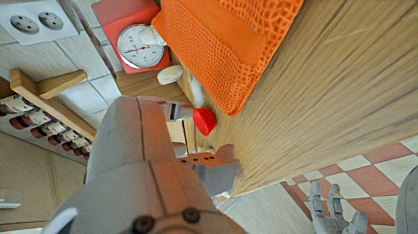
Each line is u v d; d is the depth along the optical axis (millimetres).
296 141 175
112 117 75
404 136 96
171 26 261
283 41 134
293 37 125
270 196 1647
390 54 85
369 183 971
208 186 101
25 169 481
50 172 570
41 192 493
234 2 130
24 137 527
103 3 322
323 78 120
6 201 370
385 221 996
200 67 231
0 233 349
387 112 98
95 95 561
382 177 893
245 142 281
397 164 805
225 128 330
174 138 589
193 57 243
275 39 123
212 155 116
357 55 97
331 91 119
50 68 426
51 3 319
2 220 360
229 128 312
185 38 241
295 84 143
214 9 153
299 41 122
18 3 295
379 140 108
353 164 1001
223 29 156
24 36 332
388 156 822
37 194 476
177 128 517
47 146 606
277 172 237
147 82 484
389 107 96
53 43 391
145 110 91
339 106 120
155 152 69
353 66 101
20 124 440
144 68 388
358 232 320
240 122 263
